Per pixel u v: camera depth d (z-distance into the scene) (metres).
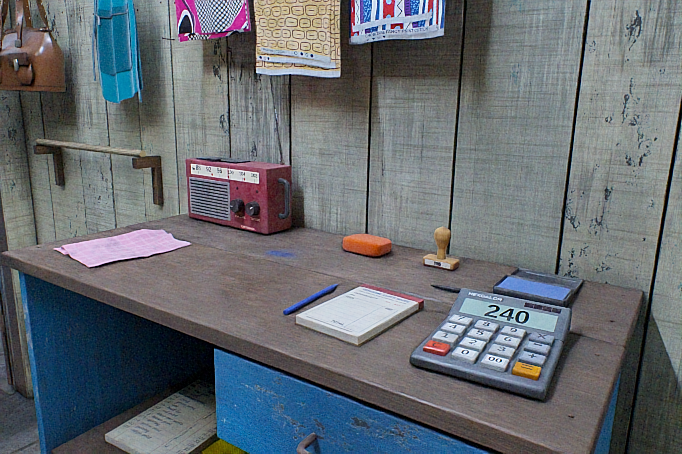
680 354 0.882
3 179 1.875
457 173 1.039
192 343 1.436
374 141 1.127
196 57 1.372
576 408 0.546
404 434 0.580
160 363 1.354
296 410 0.666
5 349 2.095
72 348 1.147
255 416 0.711
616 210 0.895
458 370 0.592
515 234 0.998
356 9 0.997
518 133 0.961
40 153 1.746
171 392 1.367
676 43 0.808
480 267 0.994
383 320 0.719
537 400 0.559
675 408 0.901
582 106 0.895
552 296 0.815
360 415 0.610
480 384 0.588
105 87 1.448
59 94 1.751
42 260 0.987
